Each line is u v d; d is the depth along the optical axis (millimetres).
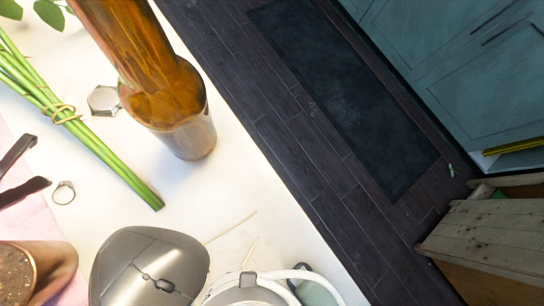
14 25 267
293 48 1441
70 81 262
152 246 210
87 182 236
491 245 908
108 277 185
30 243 177
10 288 160
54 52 267
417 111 1521
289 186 1179
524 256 796
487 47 1023
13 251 166
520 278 787
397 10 1243
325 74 1435
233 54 1337
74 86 261
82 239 222
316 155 1263
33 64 259
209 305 128
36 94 192
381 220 1235
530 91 1000
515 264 790
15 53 195
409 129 1455
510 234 900
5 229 213
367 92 1468
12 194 217
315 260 263
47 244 190
